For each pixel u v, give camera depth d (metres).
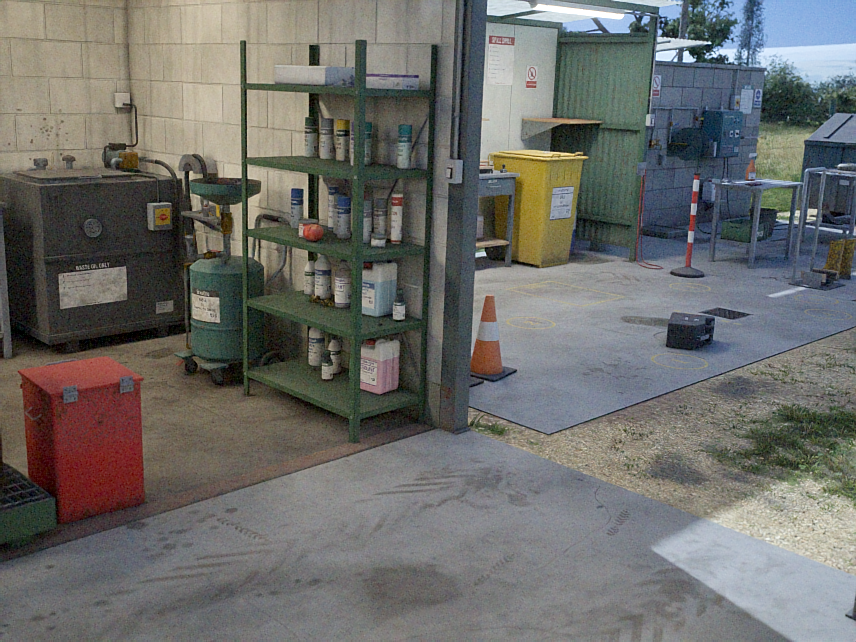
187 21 5.833
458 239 4.456
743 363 6.026
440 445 4.509
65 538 3.494
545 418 4.912
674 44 10.172
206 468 4.154
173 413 4.806
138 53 6.305
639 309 7.388
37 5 5.937
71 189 5.555
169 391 5.133
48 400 3.501
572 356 6.048
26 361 5.565
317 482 4.051
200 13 5.721
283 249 5.386
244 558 3.396
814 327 7.015
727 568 3.446
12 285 5.915
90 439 3.599
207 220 5.660
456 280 4.503
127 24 6.354
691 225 8.702
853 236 11.569
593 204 9.665
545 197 8.678
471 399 5.164
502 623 3.045
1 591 3.128
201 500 3.844
